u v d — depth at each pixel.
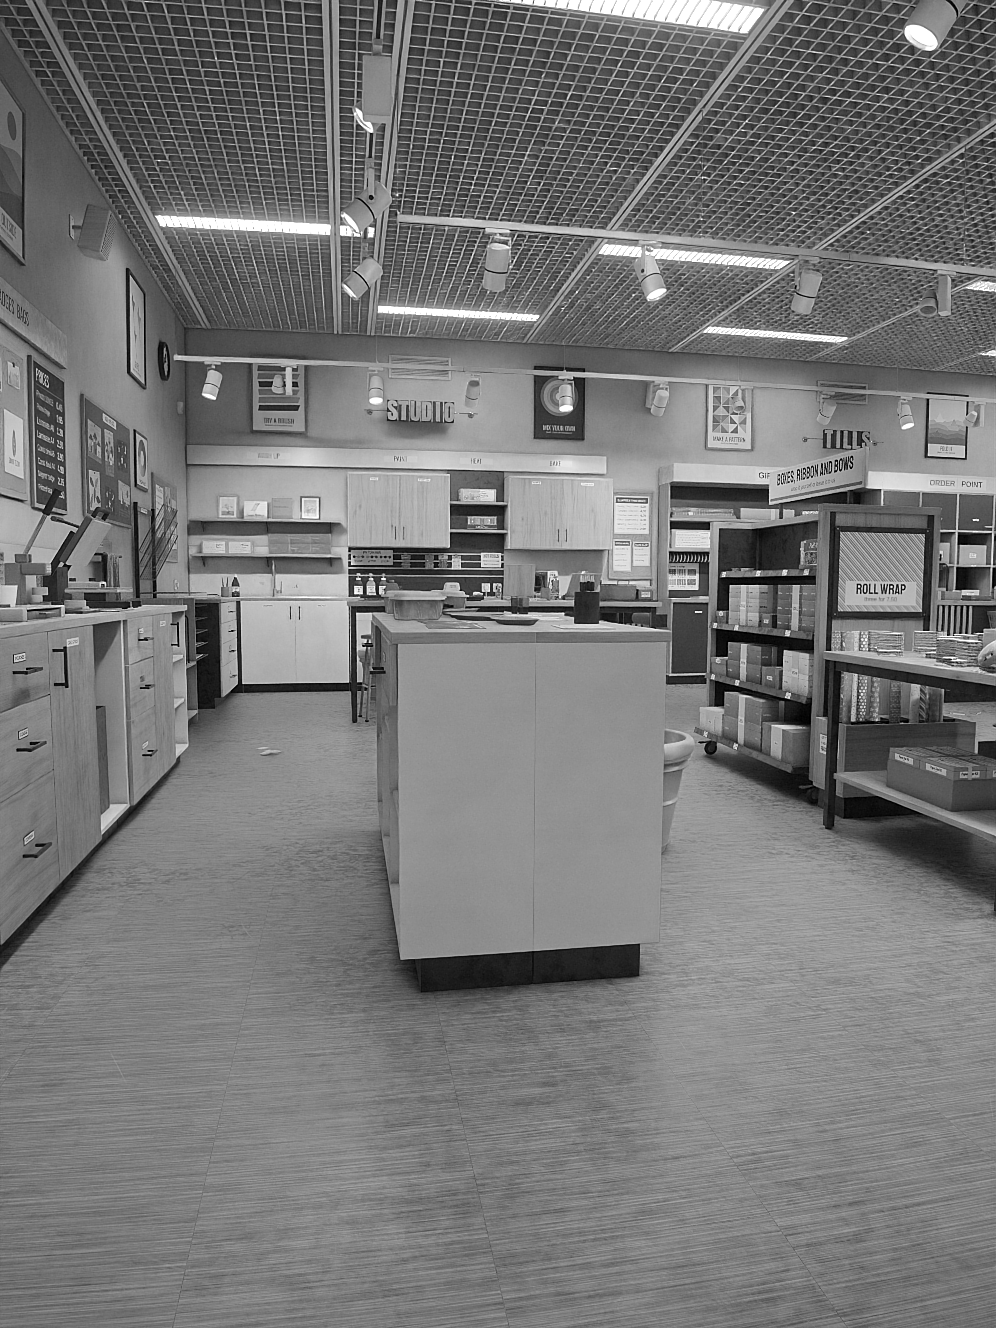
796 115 4.607
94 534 4.160
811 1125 1.643
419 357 8.938
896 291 7.353
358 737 5.963
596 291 7.507
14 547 4.051
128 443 6.224
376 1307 1.209
